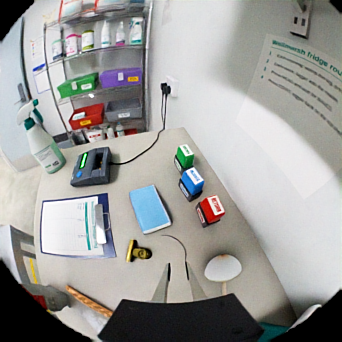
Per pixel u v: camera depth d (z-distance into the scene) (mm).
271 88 157
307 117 114
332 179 84
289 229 150
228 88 250
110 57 898
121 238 208
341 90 52
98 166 306
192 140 469
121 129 1335
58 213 194
